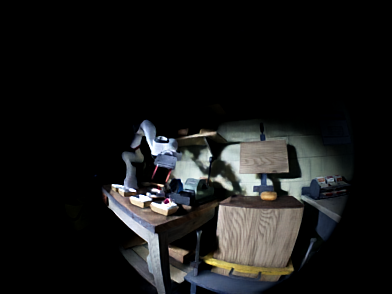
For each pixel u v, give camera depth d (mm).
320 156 661
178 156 766
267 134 968
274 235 349
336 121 573
